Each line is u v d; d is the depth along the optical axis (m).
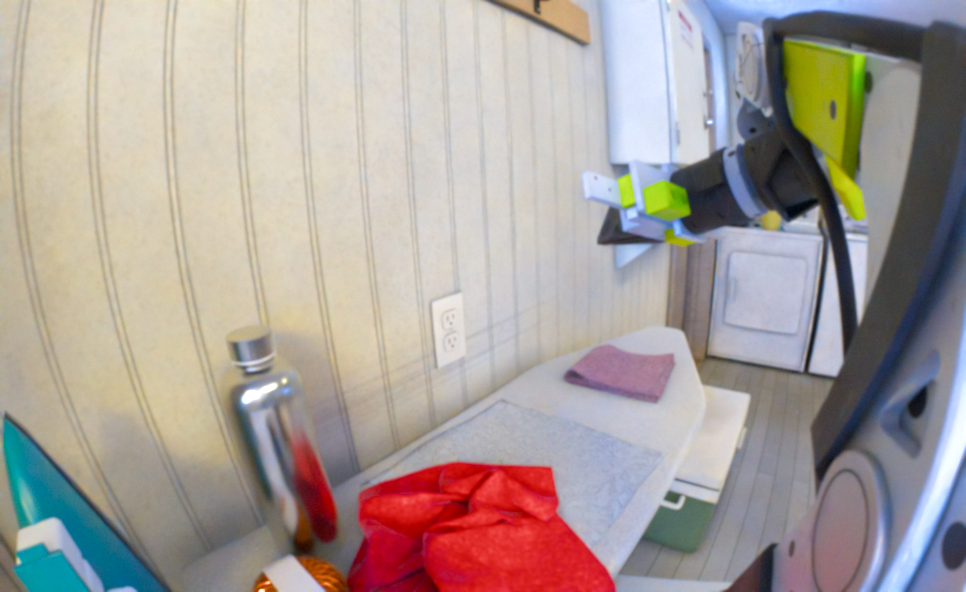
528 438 0.623
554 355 0.996
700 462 1.173
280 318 0.470
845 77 0.086
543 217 0.882
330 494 0.405
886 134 0.062
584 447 0.589
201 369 0.397
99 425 0.305
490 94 0.704
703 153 1.252
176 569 0.361
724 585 0.364
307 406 0.380
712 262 2.521
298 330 0.490
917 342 0.055
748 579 0.134
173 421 0.372
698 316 2.637
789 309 2.281
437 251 0.659
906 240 0.053
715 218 0.296
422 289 0.644
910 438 0.057
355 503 0.488
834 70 0.093
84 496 0.222
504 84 0.730
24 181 0.229
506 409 0.709
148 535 0.339
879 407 0.067
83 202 0.281
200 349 0.395
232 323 0.423
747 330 2.514
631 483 0.500
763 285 2.366
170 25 0.308
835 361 2.140
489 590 0.344
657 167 1.453
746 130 0.294
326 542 0.388
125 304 0.326
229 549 0.386
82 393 0.292
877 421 0.067
